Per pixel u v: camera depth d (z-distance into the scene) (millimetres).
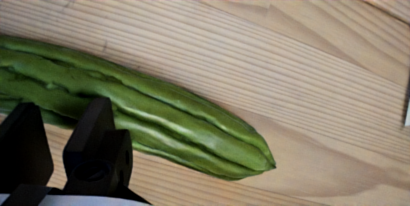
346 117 217
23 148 129
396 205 250
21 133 129
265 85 204
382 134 224
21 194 70
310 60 201
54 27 181
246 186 228
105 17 182
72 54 164
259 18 189
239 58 197
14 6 174
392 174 238
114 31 185
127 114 166
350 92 211
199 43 192
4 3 173
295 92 207
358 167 232
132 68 193
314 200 239
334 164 229
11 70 152
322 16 192
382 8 194
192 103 179
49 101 155
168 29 187
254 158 186
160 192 224
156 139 170
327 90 209
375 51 202
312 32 195
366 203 245
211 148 177
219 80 200
